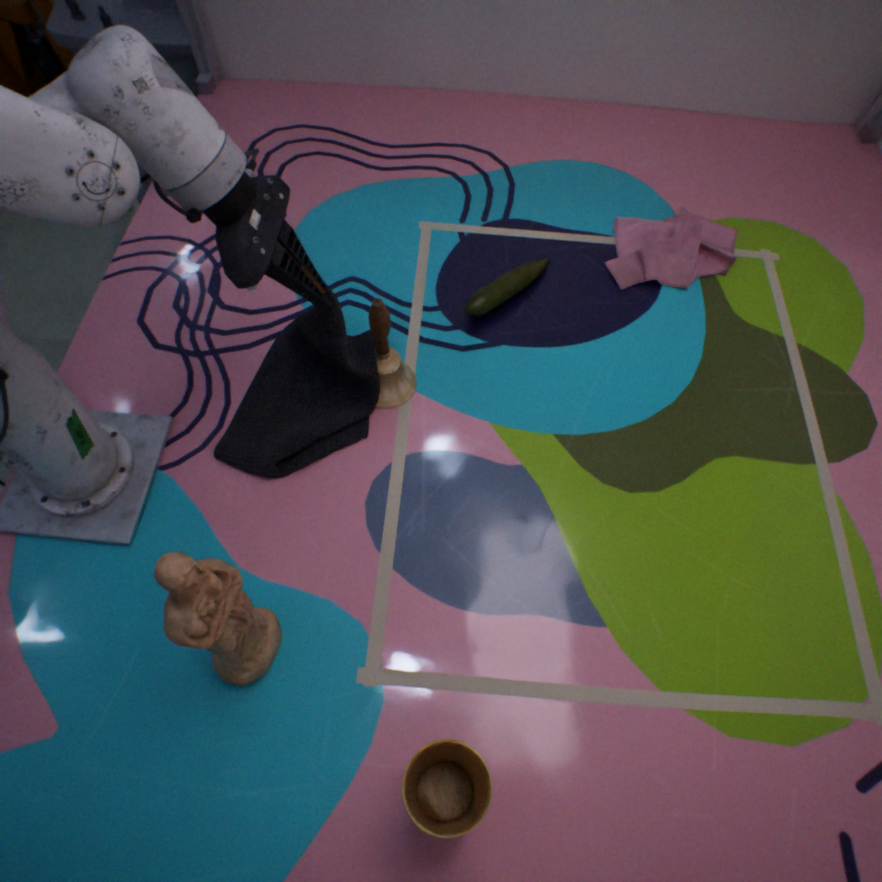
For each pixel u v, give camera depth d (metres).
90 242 2.258
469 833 0.592
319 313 0.731
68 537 0.721
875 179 1.112
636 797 0.610
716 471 0.797
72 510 0.726
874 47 1.090
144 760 0.614
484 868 0.577
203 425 0.812
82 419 0.678
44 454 0.648
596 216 1.033
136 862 0.572
